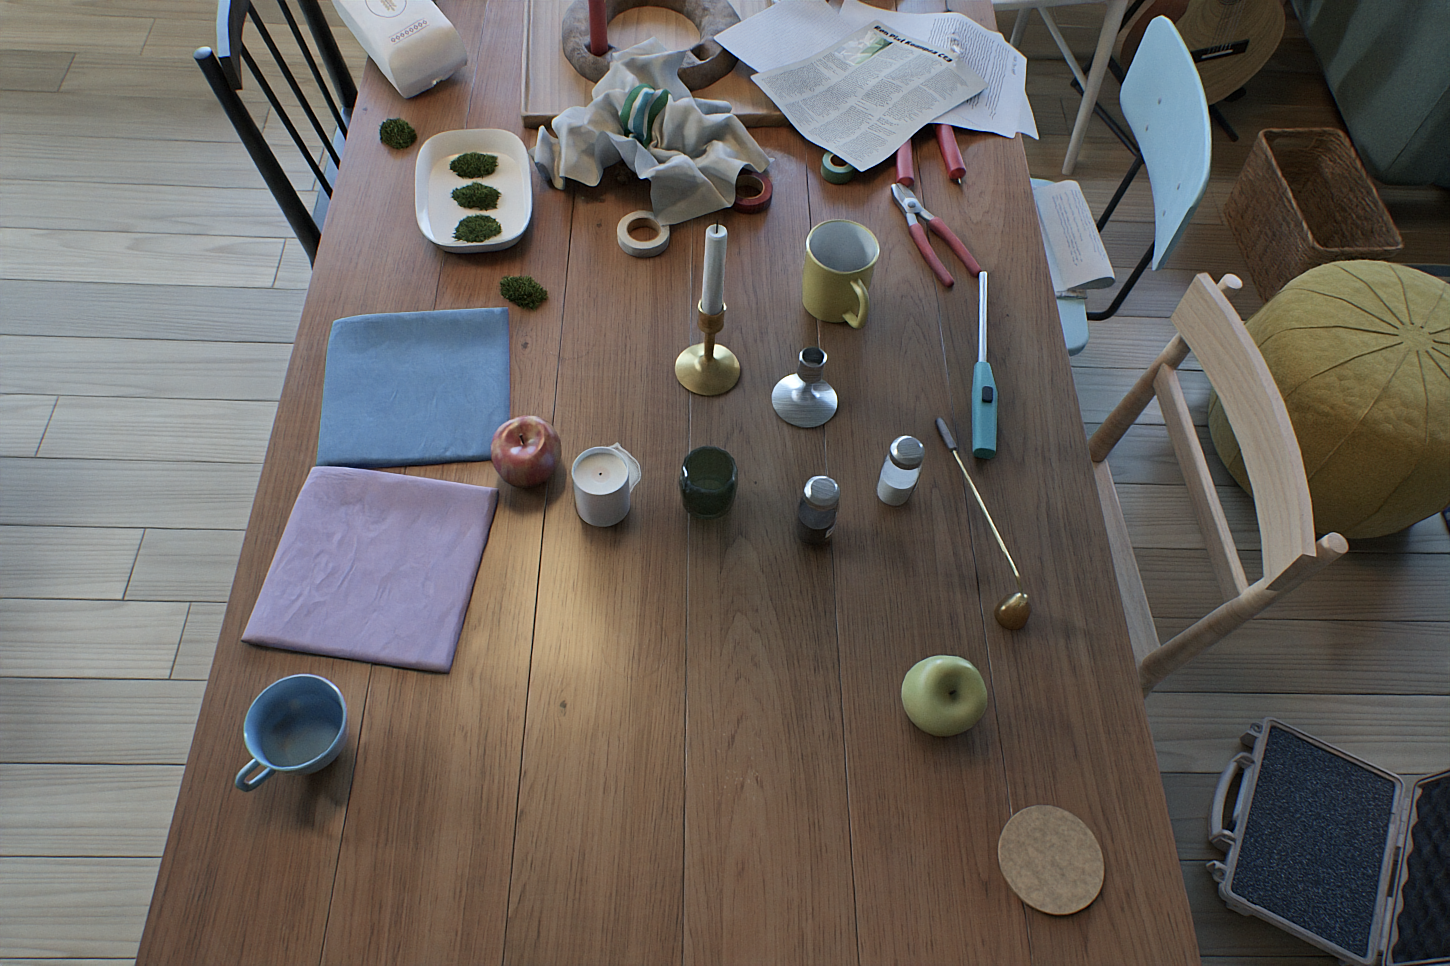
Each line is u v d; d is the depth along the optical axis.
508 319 1.259
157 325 2.143
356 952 0.899
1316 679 1.896
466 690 1.024
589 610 1.075
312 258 1.690
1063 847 0.976
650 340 1.259
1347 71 2.446
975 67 1.533
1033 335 1.299
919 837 0.978
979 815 0.992
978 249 1.368
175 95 2.489
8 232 2.244
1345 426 1.803
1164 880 0.971
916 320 1.300
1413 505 1.864
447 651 1.038
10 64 2.509
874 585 1.109
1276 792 1.744
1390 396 1.796
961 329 1.297
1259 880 1.669
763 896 0.943
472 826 0.959
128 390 2.058
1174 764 1.799
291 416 1.173
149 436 2.008
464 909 0.922
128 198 2.314
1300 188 2.465
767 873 0.953
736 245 1.346
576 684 1.034
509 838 0.955
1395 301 1.902
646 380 1.228
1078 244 1.754
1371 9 2.369
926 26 1.576
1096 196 2.503
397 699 1.015
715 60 1.480
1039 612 1.105
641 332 1.264
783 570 1.112
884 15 1.604
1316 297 1.914
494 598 1.075
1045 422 1.232
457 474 1.148
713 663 1.054
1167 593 1.967
